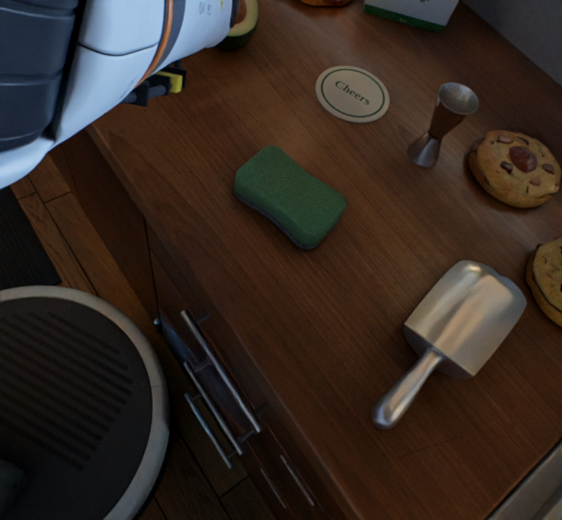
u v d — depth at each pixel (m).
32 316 0.952
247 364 0.447
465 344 0.453
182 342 0.932
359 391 0.428
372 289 0.478
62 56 0.129
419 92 0.623
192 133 0.535
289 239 0.490
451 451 0.416
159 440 0.884
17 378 0.895
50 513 0.806
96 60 0.138
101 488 0.834
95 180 0.886
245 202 0.499
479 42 0.691
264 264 0.473
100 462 0.852
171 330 0.977
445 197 0.547
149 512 1.053
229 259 0.469
